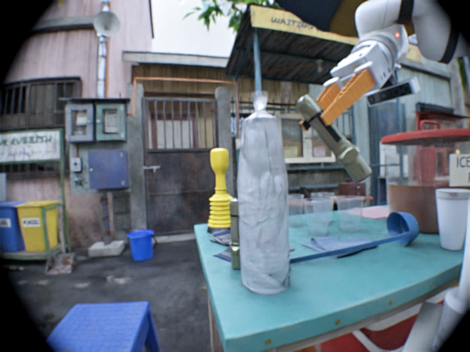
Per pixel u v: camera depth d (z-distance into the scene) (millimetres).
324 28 1676
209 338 1179
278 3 1347
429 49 318
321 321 273
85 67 2652
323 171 3635
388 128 3931
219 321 273
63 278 1831
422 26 302
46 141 2392
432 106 4317
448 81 4600
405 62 3999
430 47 314
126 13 3517
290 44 2581
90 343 575
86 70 2657
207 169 3171
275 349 292
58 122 2580
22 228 2021
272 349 290
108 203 2778
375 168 3868
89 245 2716
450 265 360
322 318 273
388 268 385
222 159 673
